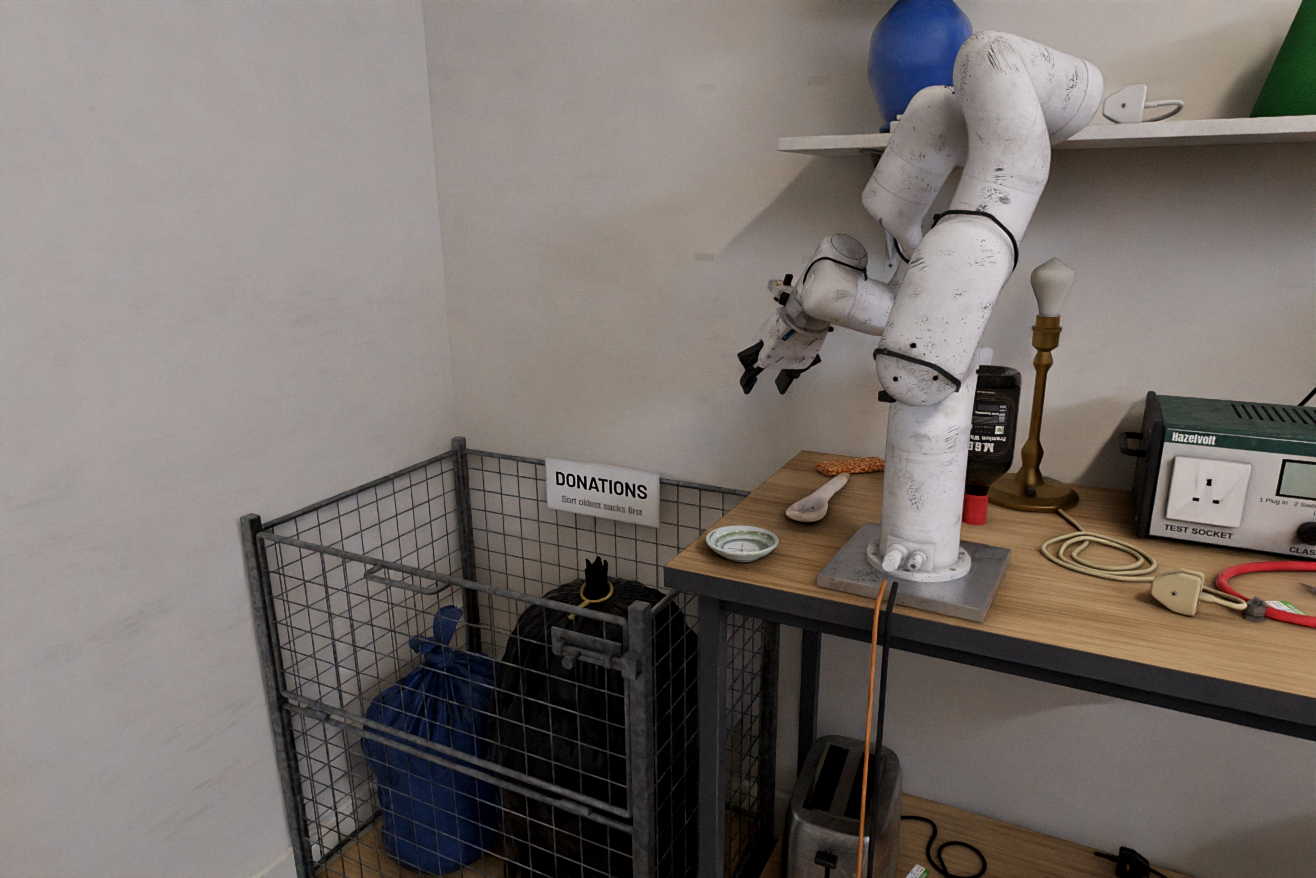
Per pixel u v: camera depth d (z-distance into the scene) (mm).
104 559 1295
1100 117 1259
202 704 1476
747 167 1520
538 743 1393
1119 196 1274
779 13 1428
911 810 1584
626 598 1496
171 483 1377
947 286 849
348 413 1694
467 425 1975
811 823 1288
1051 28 1259
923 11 1157
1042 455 1298
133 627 1349
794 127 1464
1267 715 816
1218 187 1216
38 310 1174
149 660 1379
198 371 1396
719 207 1562
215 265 1401
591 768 1352
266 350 1507
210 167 1373
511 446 1931
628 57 1568
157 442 1348
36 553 1208
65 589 1249
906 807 1592
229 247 1420
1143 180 1255
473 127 1760
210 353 1412
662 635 1465
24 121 1132
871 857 1029
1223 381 1274
